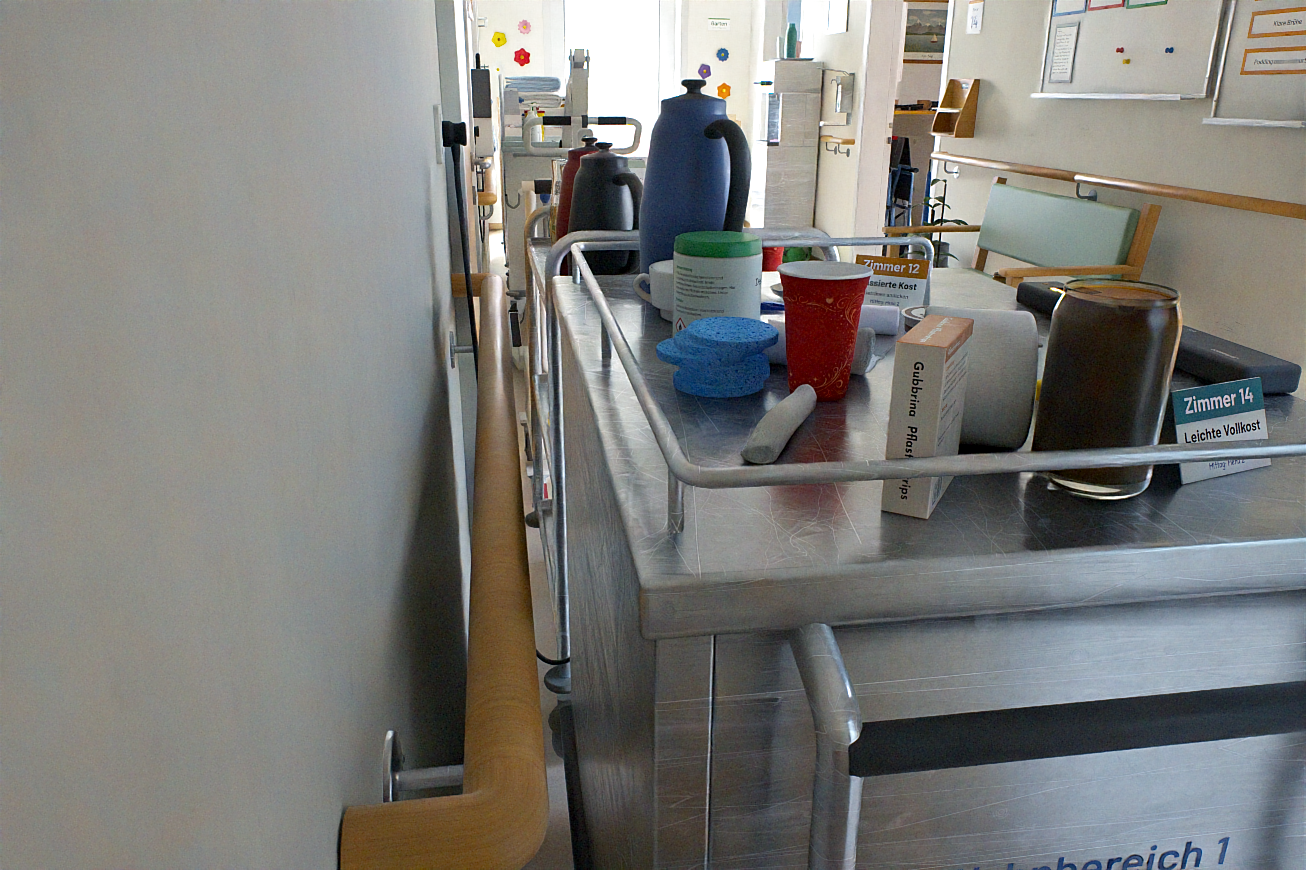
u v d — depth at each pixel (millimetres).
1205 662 616
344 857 402
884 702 586
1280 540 581
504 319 1333
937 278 1366
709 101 1134
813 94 6756
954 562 550
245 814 275
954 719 516
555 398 1602
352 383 510
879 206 6299
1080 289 633
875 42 5931
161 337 226
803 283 781
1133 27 3486
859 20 6063
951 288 1297
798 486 646
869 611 550
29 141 166
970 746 508
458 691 1281
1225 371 859
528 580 641
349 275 518
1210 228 3176
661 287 1077
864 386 866
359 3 616
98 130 196
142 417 212
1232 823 669
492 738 466
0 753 147
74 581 175
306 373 391
